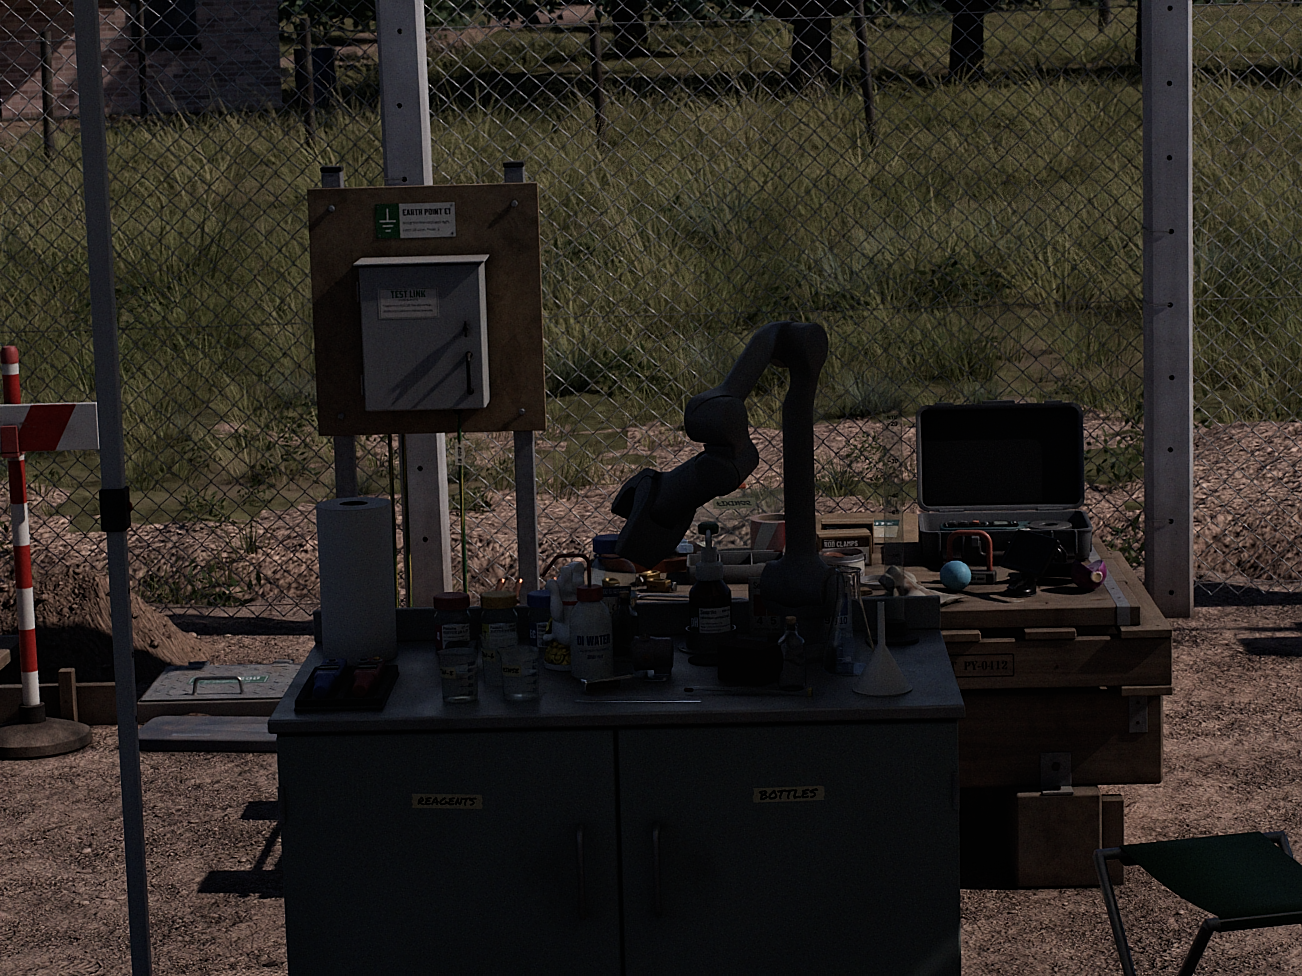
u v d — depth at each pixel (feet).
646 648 14.025
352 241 24.684
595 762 13.484
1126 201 65.696
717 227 61.499
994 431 21.058
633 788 13.498
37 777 22.606
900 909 13.553
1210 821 20.528
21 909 19.370
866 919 13.565
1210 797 21.113
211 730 23.438
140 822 15.286
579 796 13.512
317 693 13.672
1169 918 18.486
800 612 14.265
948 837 13.492
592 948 13.625
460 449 24.697
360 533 14.417
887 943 13.580
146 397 39.415
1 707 24.149
